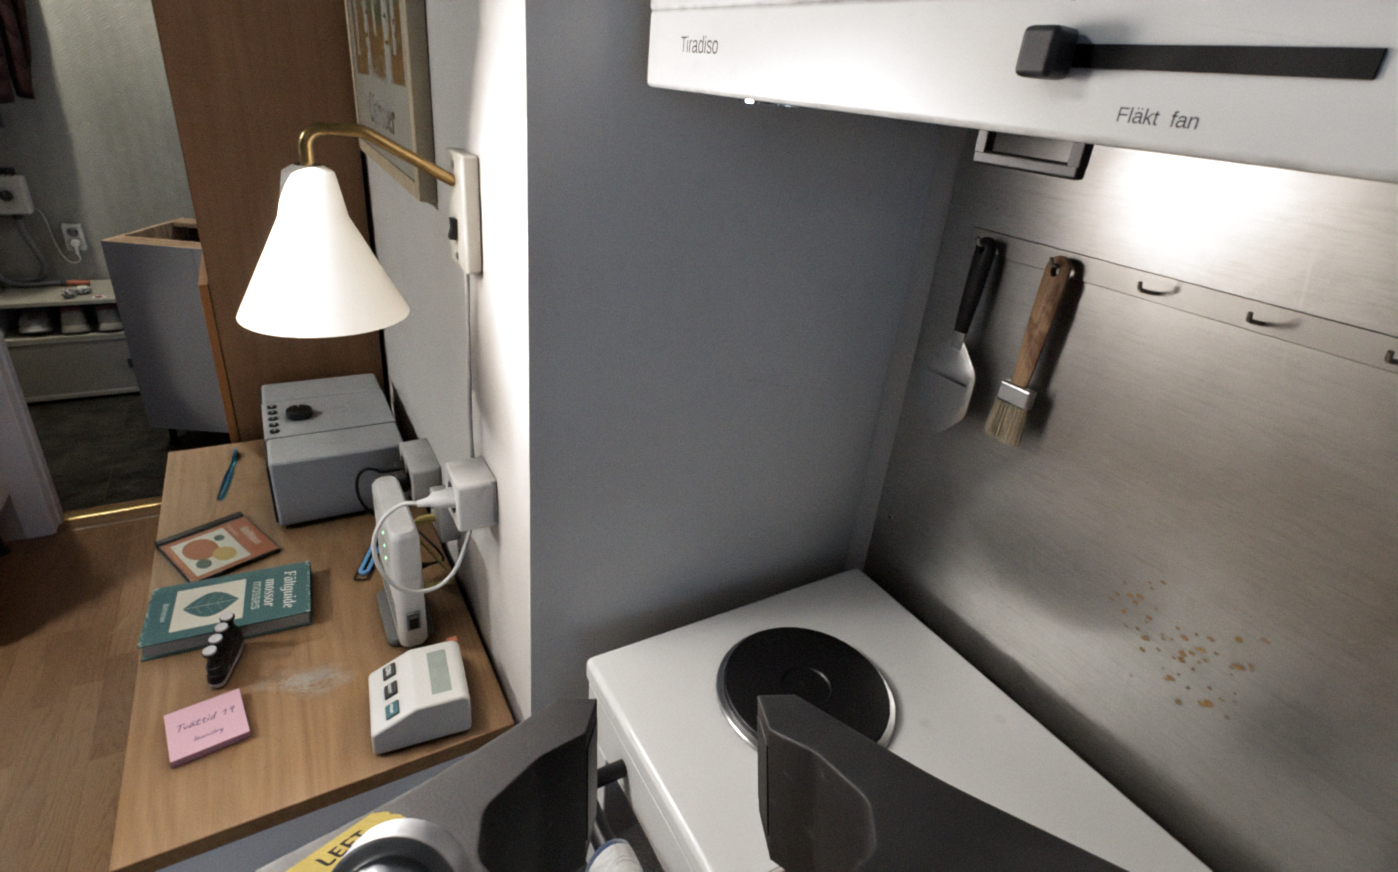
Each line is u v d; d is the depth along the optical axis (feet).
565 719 0.484
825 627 2.826
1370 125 0.655
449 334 3.092
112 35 9.500
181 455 4.476
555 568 2.541
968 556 2.779
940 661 2.712
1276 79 0.710
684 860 2.065
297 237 2.135
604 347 2.269
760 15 1.388
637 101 1.996
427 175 2.854
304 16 4.030
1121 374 2.168
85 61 9.471
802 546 3.233
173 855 2.343
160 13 3.725
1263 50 0.713
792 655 2.614
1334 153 0.680
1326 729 1.840
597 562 2.633
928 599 2.995
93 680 5.841
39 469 7.262
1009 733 2.427
